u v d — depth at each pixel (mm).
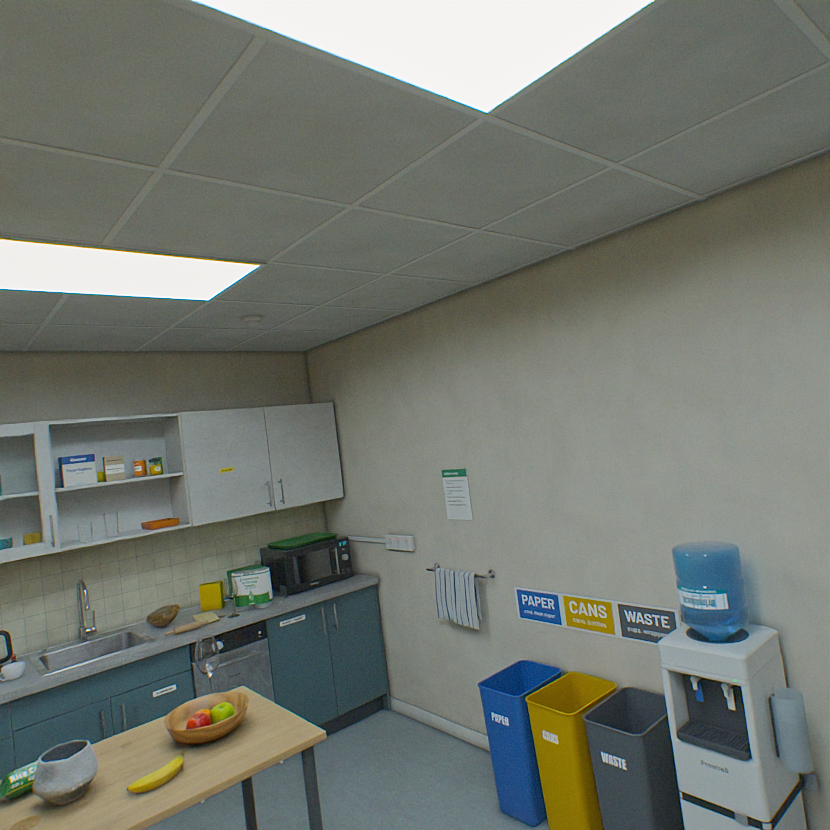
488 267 2898
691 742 2118
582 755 2503
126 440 3725
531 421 3024
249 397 4306
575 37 1213
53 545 3104
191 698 3249
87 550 3524
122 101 1249
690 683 2231
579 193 2087
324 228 2113
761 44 1334
